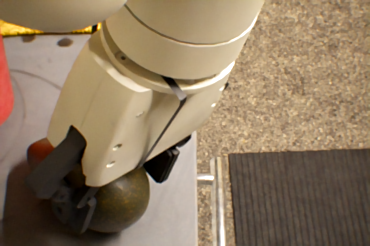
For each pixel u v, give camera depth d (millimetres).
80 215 592
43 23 365
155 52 458
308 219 1730
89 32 785
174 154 615
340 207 1748
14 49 776
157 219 662
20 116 728
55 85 749
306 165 1813
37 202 674
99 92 489
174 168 692
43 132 717
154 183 683
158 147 556
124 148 518
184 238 651
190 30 441
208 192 1781
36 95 742
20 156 702
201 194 1778
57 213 600
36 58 769
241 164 1819
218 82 492
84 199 568
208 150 1848
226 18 437
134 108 487
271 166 1815
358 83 1958
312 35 2054
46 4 353
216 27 442
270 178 1794
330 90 1946
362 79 1965
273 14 2101
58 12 357
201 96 533
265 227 1722
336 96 1935
